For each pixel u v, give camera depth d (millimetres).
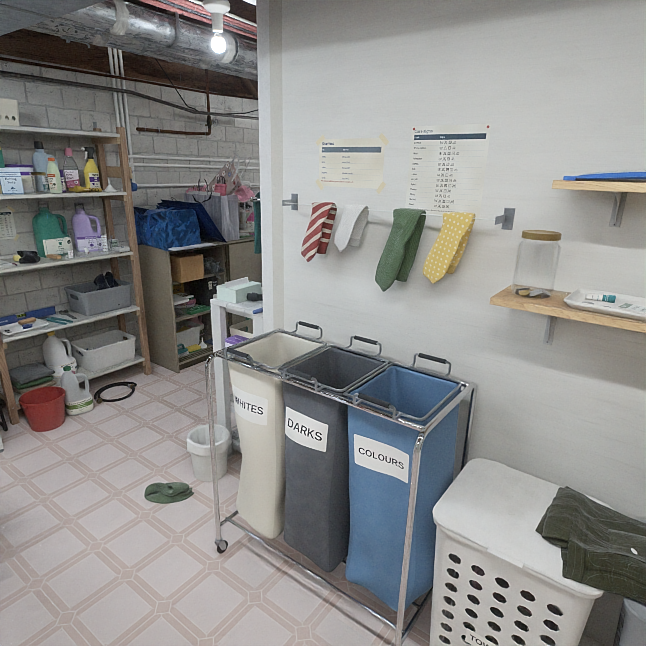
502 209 1303
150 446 2510
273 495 1618
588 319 1062
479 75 1253
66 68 2745
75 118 2889
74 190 2724
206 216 3218
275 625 1548
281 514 1689
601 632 1439
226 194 3428
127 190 2935
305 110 1609
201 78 3790
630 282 1165
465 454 1502
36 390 2709
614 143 1114
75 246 3055
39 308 2957
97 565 1761
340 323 1750
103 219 3162
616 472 1296
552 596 1055
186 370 3446
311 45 1533
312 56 1541
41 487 2174
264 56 1655
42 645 1466
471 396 1438
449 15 1261
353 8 1416
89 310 2939
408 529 1203
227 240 3482
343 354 1635
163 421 2756
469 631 1239
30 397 2683
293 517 1512
